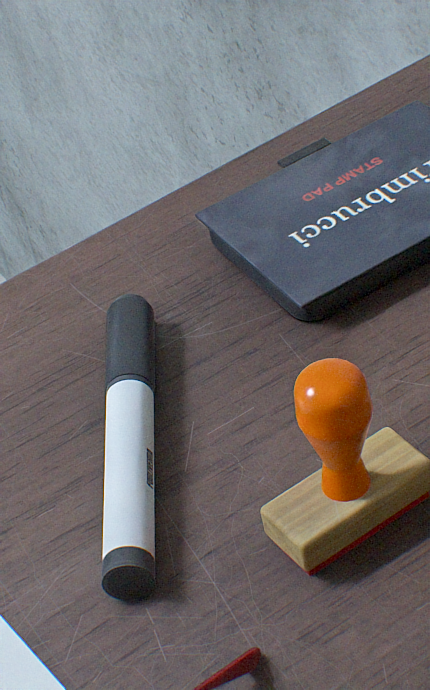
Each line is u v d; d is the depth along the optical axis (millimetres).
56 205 1581
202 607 514
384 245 612
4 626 521
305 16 972
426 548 517
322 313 604
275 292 613
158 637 508
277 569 521
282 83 1040
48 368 614
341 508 513
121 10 1207
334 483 512
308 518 512
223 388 589
